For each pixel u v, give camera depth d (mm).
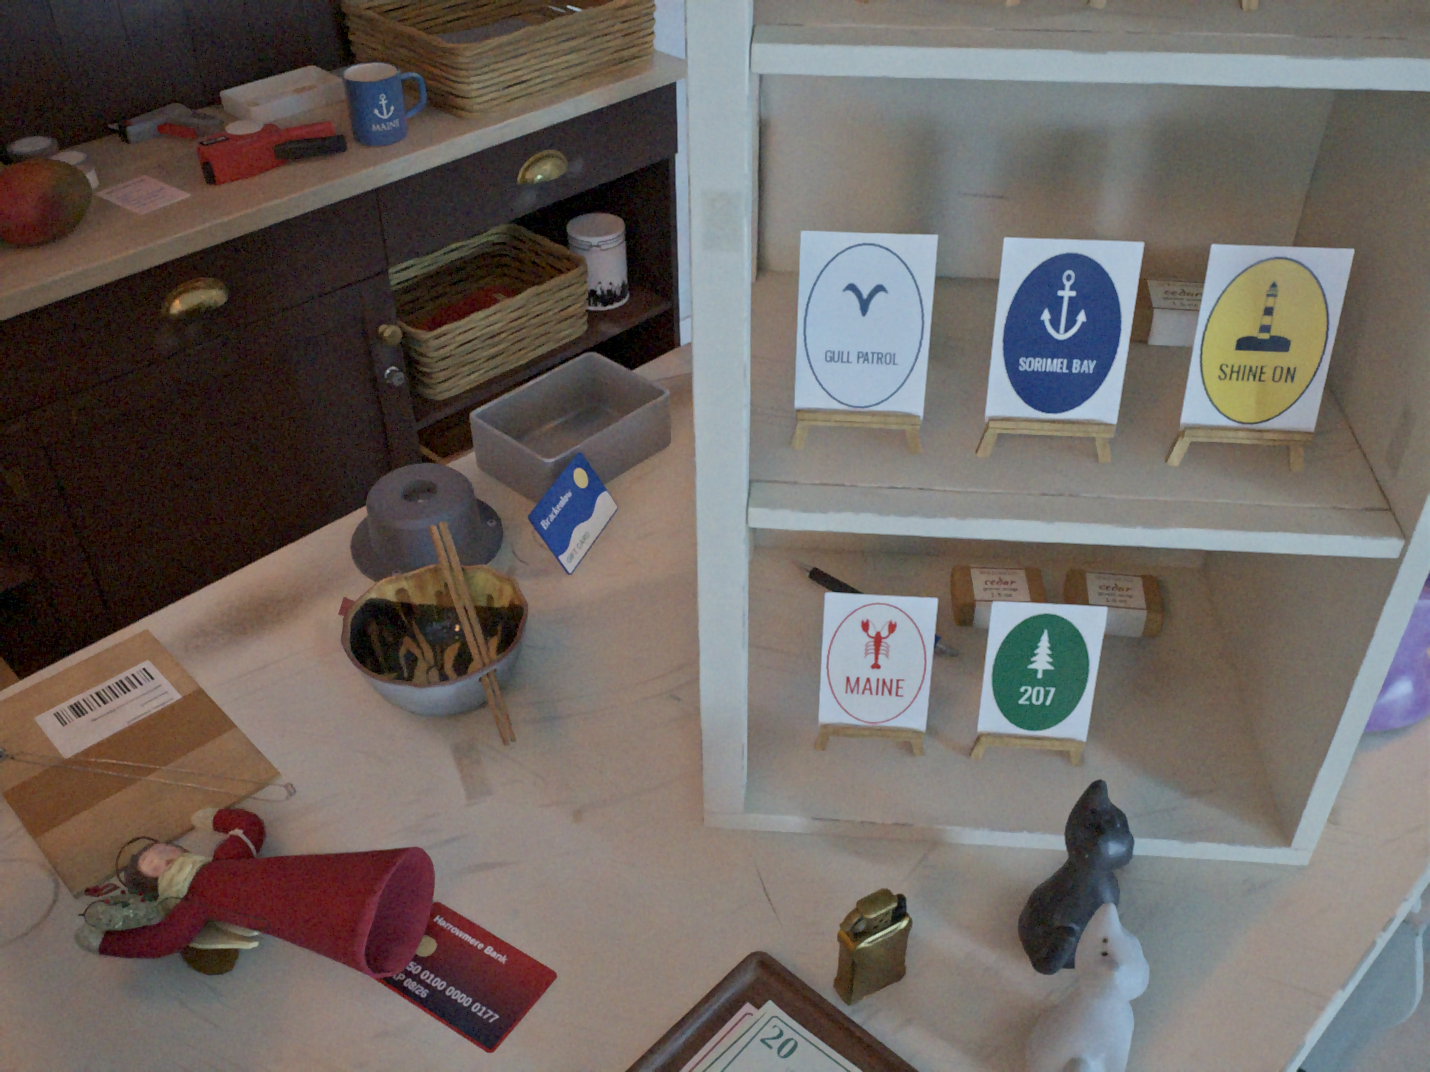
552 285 2390
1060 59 497
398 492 961
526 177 2177
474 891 746
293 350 2027
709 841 772
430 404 2329
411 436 2258
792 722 826
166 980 703
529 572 961
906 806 774
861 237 618
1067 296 623
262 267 1919
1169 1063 664
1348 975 702
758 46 504
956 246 806
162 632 913
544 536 944
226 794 796
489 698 800
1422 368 610
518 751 827
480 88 2116
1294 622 757
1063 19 523
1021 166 772
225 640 906
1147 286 765
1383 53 491
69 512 1880
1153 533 626
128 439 1896
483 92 2074
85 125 2027
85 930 686
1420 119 625
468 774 812
